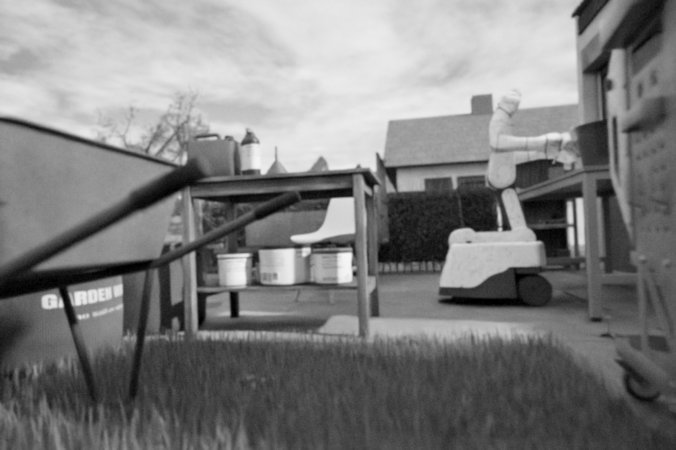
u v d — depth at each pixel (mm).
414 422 953
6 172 708
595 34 4244
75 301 1616
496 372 1384
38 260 694
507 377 1251
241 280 2166
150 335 1991
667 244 911
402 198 5145
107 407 1163
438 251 5067
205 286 2277
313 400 1113
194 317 2125
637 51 3817
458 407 1068
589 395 1194
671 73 854
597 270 2122
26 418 1194
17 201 730
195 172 630
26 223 750
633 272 4039
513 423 979
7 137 700
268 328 2258
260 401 1189
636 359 1013
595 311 2121
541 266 2579
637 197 1066
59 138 793
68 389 1341
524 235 2735
